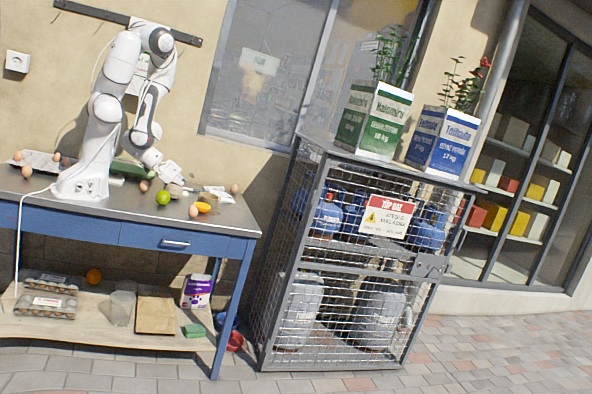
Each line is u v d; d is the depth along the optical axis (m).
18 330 1.384
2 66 1.508
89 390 1.439
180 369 1.744
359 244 1.890
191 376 1.723
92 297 1.762
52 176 1.447
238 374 1.833
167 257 2.052
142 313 1.745
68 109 1.663
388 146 1.806
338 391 1.925
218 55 1.870
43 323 1.468
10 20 1.470
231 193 1.975
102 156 1.354
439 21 2.160
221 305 2.265
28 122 1.614
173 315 1.804
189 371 1.750
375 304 1.991
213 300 2.235
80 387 1.432
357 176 2.306
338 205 1.836
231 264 2.199
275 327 1.802
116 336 1.569
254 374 1.867
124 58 1.279
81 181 1.326
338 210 1.792
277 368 1.890
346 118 1.858
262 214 2.168
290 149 2.249
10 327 1.385
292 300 1.798
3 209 1.213
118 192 1.513
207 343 1.721
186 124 1.868
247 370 1.879
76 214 1.312
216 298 2.238
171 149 1.882
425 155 1.955
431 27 2.182
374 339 2.203
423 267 2.014
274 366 1.889
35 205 1.250
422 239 2.032
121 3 1.600
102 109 1.238
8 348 1.492
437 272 2.063
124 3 1.605
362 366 2.100
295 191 2.008
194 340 1.713
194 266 2.123
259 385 1.804
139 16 1.645
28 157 1.496
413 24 2.280
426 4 2.238
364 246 1.918
